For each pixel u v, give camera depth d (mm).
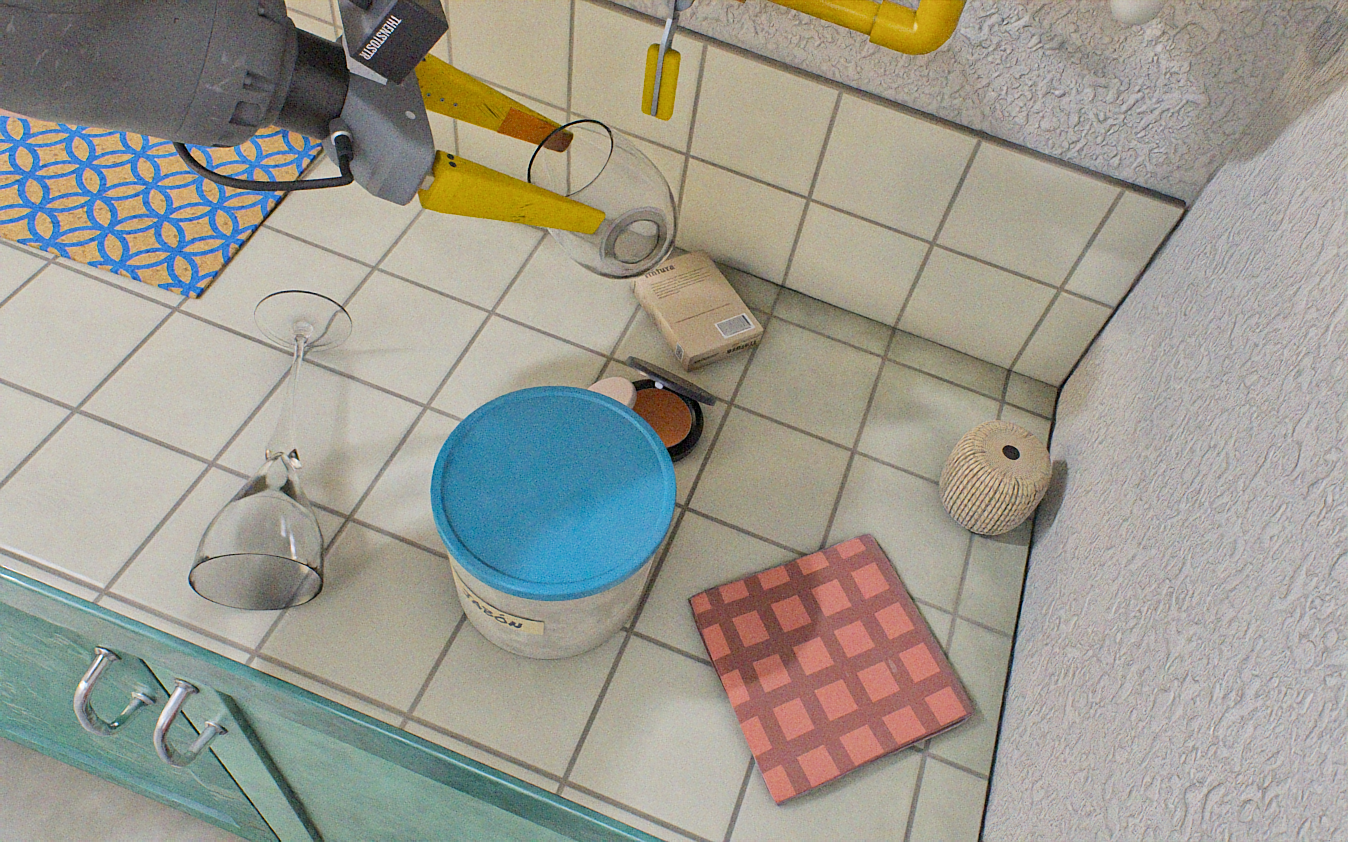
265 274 856
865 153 798
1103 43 685
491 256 906
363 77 573
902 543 794
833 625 736
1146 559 577
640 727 678
